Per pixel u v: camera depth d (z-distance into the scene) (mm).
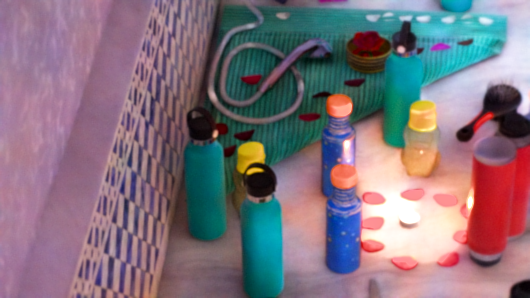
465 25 3443
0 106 1809
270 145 3044
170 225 2892
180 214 2934
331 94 3201
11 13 1844
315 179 3015
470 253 2783
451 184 2993
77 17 2232
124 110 2342
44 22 2021
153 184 2663
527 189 2793
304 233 2880
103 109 2293
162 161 2758
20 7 1888
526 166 2751
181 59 2959
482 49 3327
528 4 3540
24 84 1924
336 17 3477
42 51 2016
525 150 2728
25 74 1927
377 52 3276
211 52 3398
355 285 2758
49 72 2063
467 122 3162
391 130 3070
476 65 3335
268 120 3118
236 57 3332
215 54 3331
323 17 3479
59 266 2002
